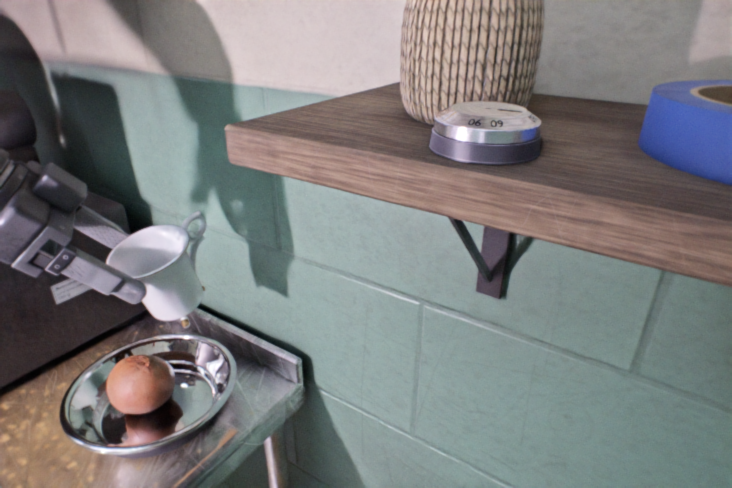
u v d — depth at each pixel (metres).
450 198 0.200
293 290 0.612
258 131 0.250
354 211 0.503
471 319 0.473
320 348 0.627
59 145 0.814
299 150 0.237
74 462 0.533
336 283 0.562
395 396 0.581
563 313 0.415
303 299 0.608
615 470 0.448
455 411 0.534
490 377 0.488
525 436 0.492
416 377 0.548
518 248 0.415
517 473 0.518
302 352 0.653
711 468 0.395
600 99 0.336
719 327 0.351
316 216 0.537
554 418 0.463
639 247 0.166
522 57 0.238
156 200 0.710
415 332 0.522
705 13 0.288
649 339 0.383
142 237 0.513
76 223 0.481
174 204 0.688
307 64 0.464
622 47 0.318
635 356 0.394
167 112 0.614
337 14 0.425
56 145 0.820
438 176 0.199
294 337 0.650
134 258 0.508
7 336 0.600
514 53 0.234
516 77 0.241
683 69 0.304
